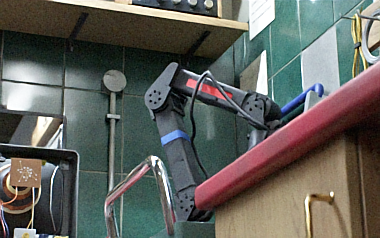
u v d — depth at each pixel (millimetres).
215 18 2688
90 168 2669
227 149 2862
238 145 2857
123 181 1693
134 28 2711
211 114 2882
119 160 2712
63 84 2729
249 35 2867
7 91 2653
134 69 2833
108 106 2758
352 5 2222
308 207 1047
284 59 2584
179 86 1896
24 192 2132
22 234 2026
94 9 2580
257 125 1753
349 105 985
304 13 2487
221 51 2893
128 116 2772
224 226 1393
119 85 2749
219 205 1424
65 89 2724
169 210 1497
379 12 1564
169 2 2657
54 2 2515
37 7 2562
